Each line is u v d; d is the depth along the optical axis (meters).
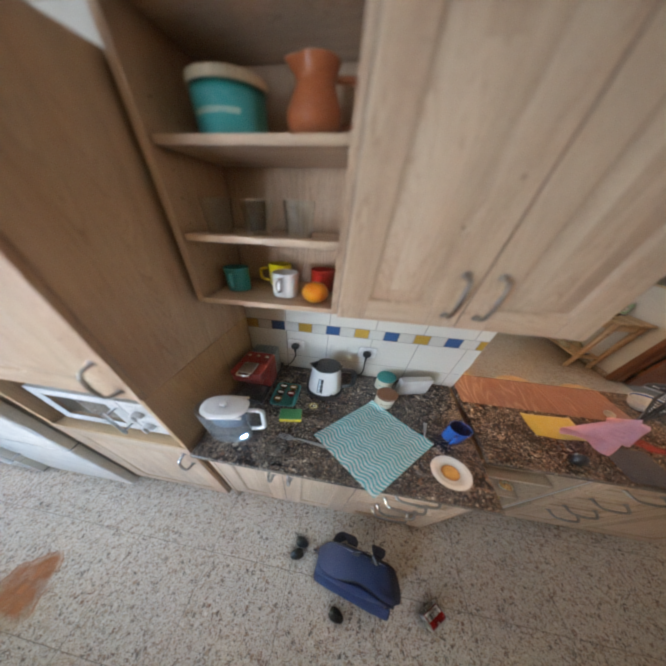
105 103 0.388
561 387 1.183
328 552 0.938
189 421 0.798
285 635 0.929
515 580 1.095
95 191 0.399
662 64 0.275
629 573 1.131
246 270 0.701
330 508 1.210
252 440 0.859
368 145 0.370
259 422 0.933
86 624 0.936
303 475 0.753
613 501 0.909
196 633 0.926
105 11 0.335
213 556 1.132
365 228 0.457
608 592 1.070
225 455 0.804
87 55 0.354
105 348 0.468
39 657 0.864
